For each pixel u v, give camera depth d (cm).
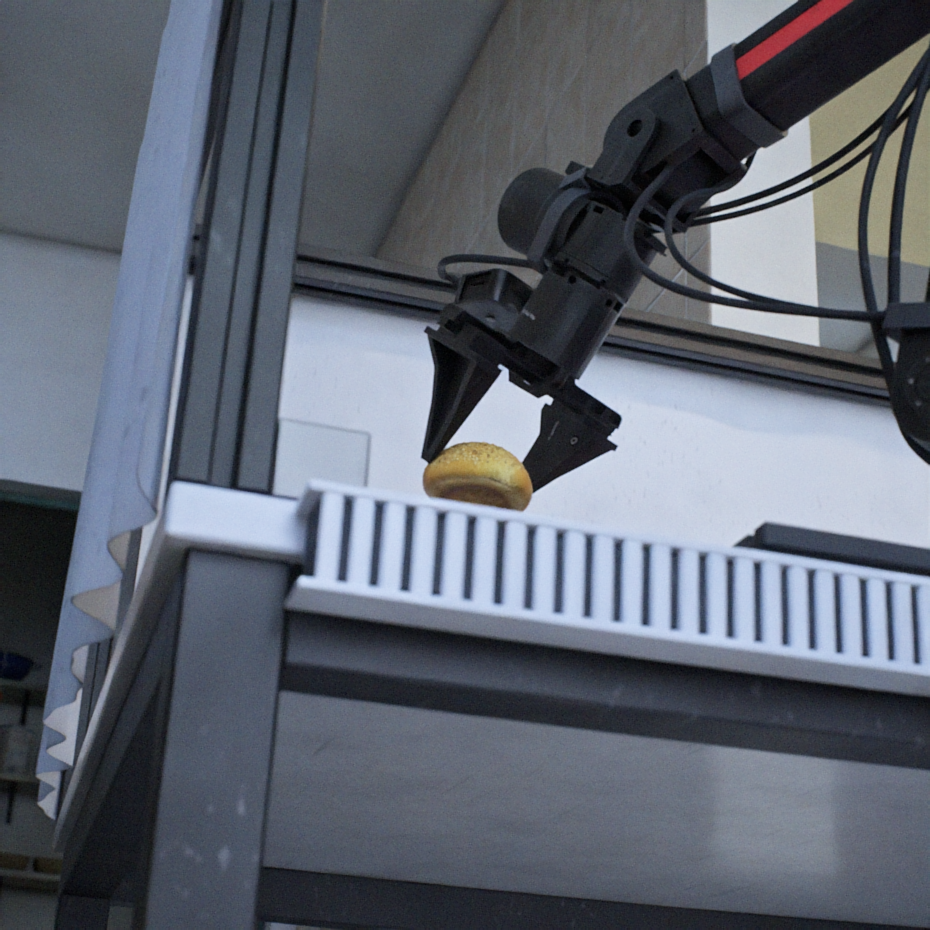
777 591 66.8
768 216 204.7
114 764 88.1
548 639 65.3
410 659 65.3
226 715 62.3
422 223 375.7
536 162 286.2
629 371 178.1
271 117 72.7
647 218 110.4
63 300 427.8
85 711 142.1
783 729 69.1
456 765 98.5
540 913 145.9
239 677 63.0
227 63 75.2
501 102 319.6
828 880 132.0
